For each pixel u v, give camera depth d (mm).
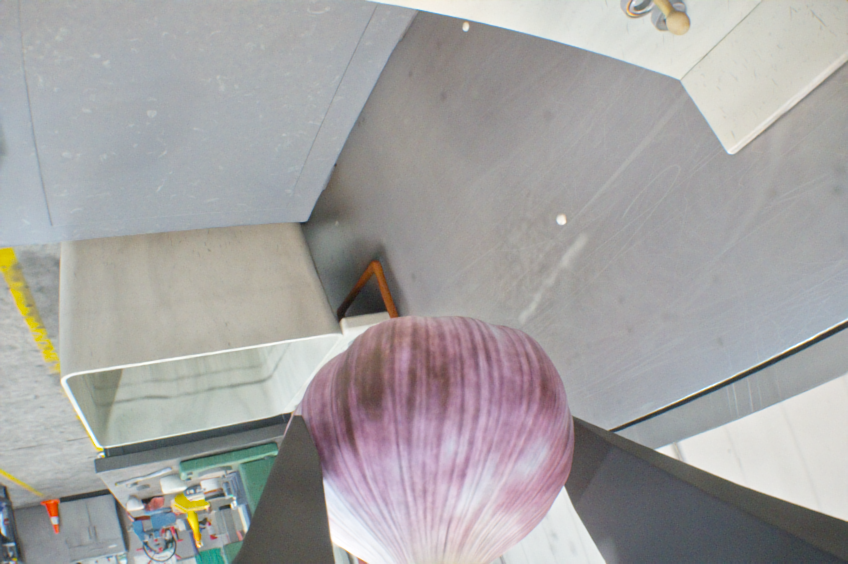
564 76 604
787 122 392
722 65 418
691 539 79
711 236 476
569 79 598
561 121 620
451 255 847
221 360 1343
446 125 816
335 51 576
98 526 6022
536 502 85
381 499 78
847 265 364
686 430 518
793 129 388
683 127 484
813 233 387
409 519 78
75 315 730
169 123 577
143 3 419
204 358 1323
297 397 1256
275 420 1499
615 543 93
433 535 78
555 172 641
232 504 1856
